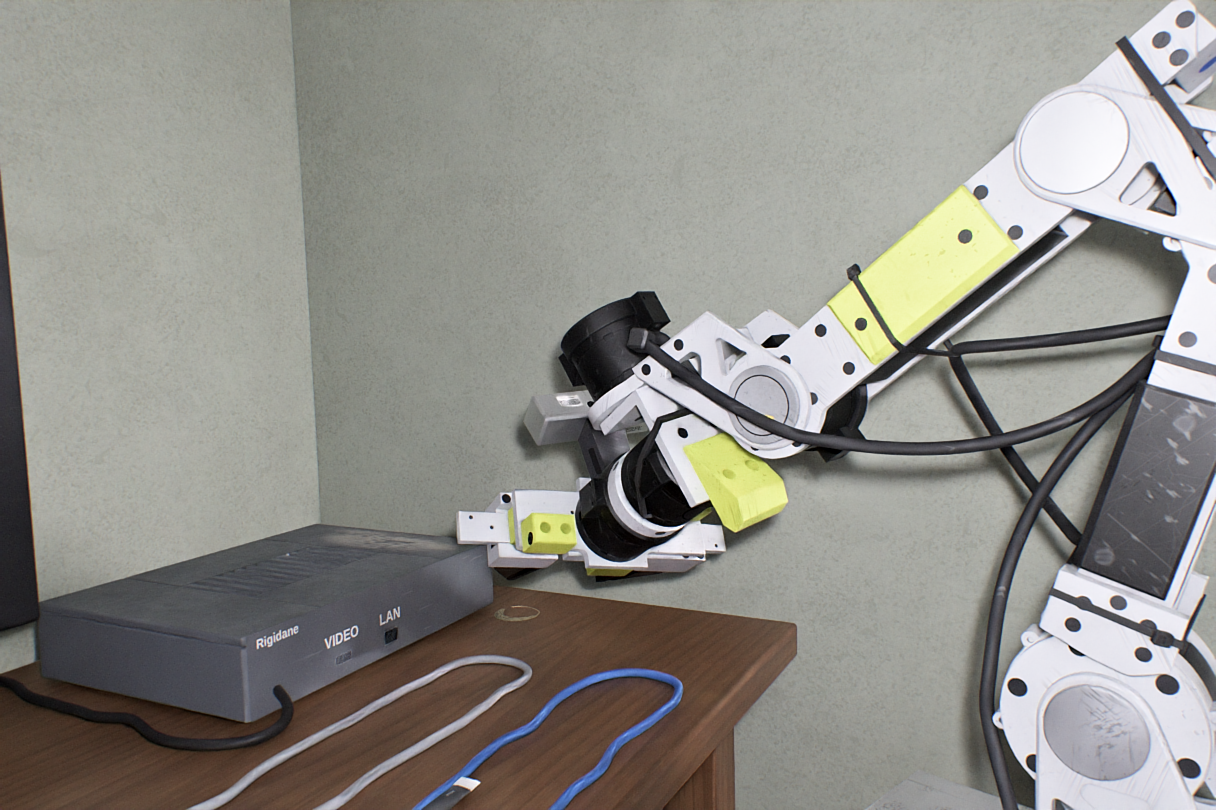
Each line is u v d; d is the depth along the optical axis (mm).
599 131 898
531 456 968
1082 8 711
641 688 645
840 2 788
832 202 807
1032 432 453
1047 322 742
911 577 809
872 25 779
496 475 990
